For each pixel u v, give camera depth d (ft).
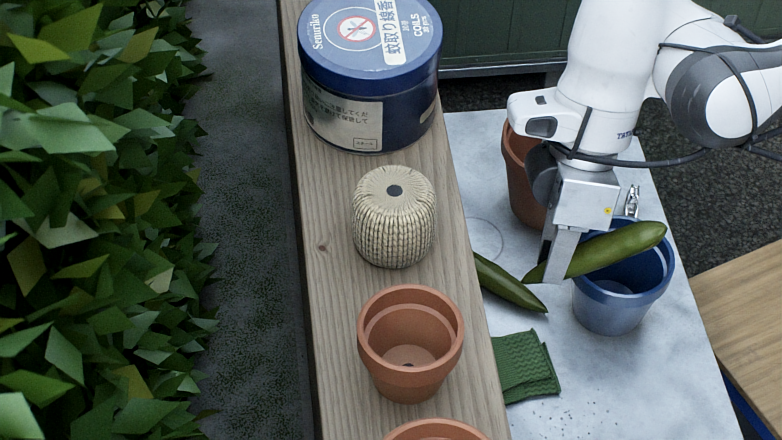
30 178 2.526
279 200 5.155
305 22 3.553
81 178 2.529
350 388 3.147
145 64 3.482
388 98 3.490
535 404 4.785
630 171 5.611
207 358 4.629
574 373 4.884
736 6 9.132
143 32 3.201
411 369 2.917
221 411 4.481
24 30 2.197
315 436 4.278
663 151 9.206
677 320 5.070
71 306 2.493
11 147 2.095
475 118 5.805
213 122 5.442
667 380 4.876
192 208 4.634
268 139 5.384
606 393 4.828
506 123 5.165
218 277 4.881
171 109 4.950
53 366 2.339
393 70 3.431
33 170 2.435
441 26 3.559
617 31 3.703
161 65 3.503
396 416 3.097
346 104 3.513
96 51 2.589
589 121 3.849
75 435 2.447
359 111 3.524
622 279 5.136
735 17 3.763
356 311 3.306
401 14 3.588
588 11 3.750
